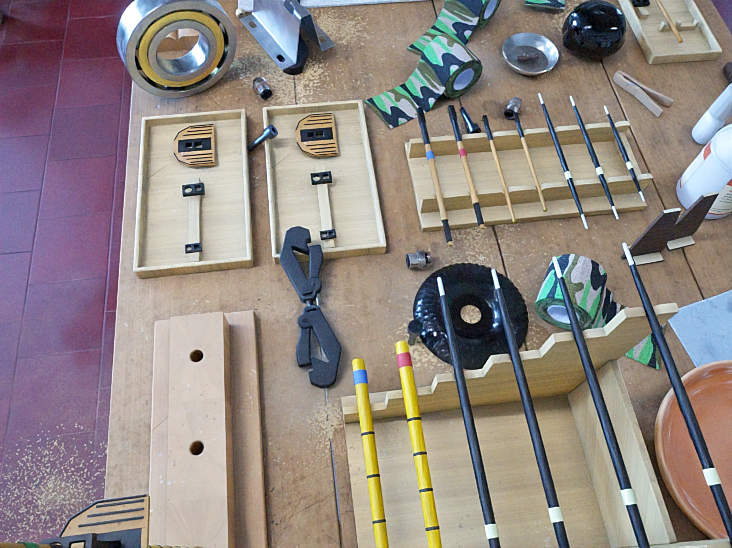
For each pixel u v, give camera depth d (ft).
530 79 2.261
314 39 2.217
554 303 1.682
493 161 2.035
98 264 4.982
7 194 5.277
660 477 1.593
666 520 1.227
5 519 4.051
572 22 2.243
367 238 1.896
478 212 1.830
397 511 1.506
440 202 1.842
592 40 2.210
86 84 5.910
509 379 1.423
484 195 1.880
